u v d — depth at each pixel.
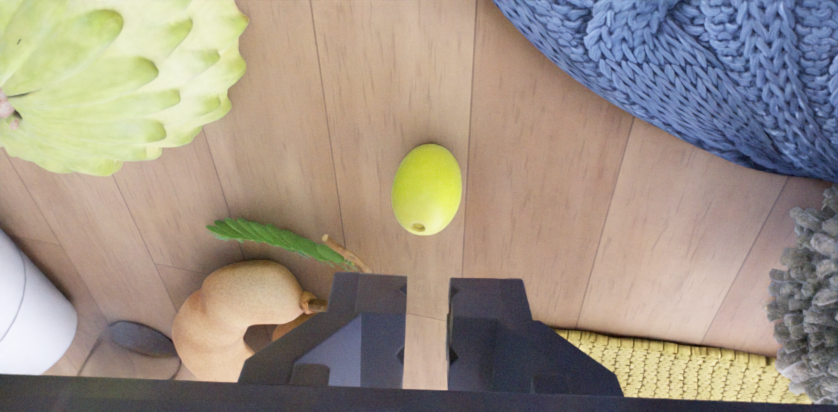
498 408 0.100
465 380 0.142
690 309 0.244
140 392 0.100
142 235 0.289
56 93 0.173
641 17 0.144
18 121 0.182
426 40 0.188
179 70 0.185
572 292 0.252
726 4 0.132
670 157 0.198
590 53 0.153
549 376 0.119
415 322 0.290
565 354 0.125
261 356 0.121
